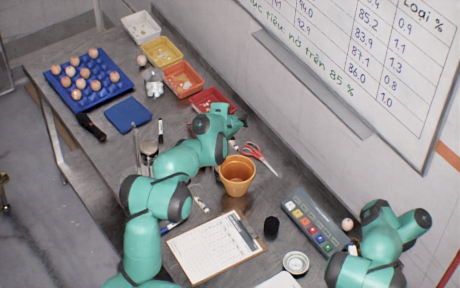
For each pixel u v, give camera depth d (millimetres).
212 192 2910
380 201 2263
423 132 2305
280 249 2743
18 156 4177
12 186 4038
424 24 2088
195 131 2400
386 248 1926
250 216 2838
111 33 3518
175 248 2733
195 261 2698
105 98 3206
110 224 3645
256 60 3085
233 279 2656
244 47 3128
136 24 3558
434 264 2602
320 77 2683
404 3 2122
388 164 2578
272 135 3068
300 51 2723
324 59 2608
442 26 2030
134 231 2047
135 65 3376
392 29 2218
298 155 2964
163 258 2708
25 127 4322
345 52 2480
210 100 3234
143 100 3232
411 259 2718
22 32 4333
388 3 2182
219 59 3392
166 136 3097
